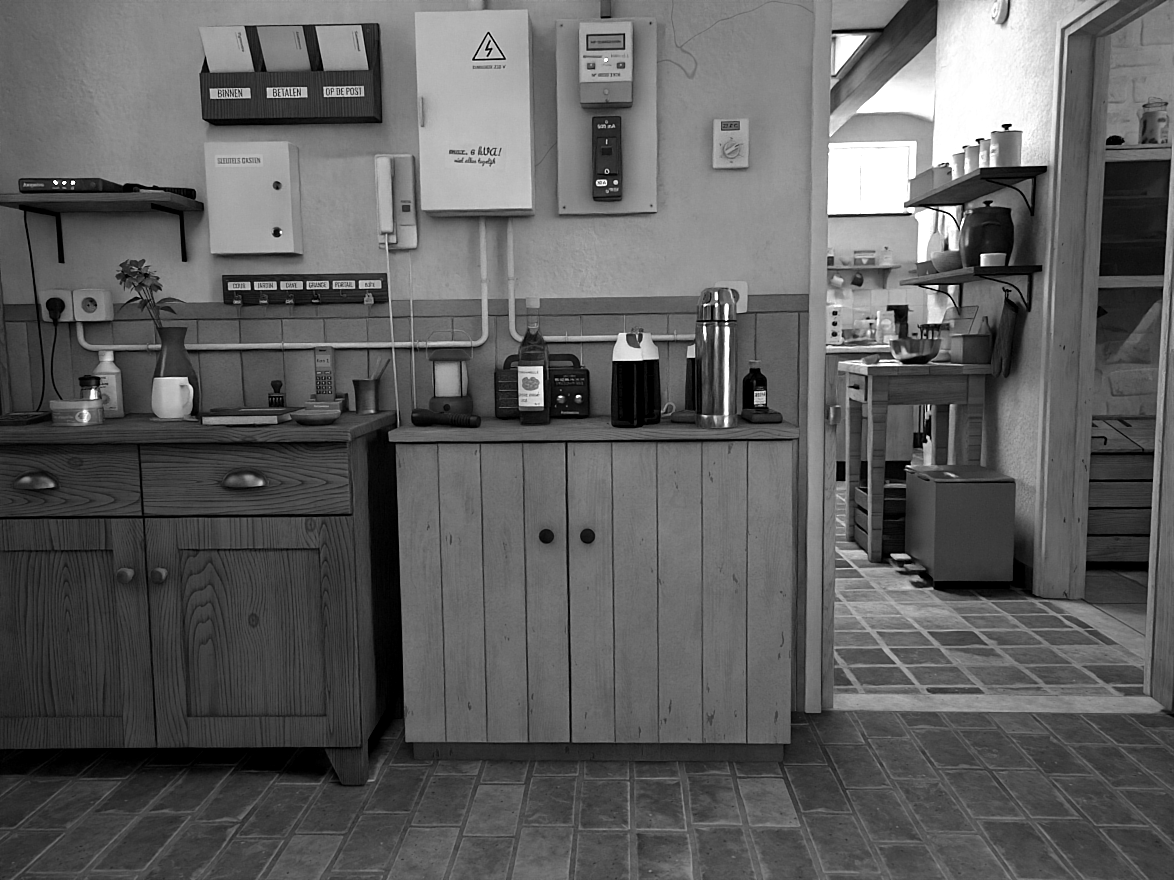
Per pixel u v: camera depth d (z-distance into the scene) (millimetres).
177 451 2137
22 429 2145
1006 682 2825
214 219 2464
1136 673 2894
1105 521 4027
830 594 2555
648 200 2468
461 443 2212
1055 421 3615
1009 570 3798
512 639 2257
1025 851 1922
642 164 2459
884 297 8703
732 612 2230
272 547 2153
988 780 2219
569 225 2513
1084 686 2796
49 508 2162
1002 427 4073
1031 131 3780
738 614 2230
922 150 8561
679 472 2199
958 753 2359
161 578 2138
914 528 4054
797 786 2196
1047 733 2475
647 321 2524
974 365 4116
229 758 2385
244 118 2431
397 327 2551
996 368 4014
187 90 2514
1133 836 1978
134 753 2426
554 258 2523
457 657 2267
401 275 2546
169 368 2411
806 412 2533
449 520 2232
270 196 2453
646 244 2511
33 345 2594
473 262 2534
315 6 2478
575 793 2178
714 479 2198
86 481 2152
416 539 2240
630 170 2461
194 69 2509
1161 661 2596
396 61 2486
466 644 2263
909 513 4121
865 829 2010
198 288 2569
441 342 2532
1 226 2572
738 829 2011
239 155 2444
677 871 1859
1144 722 2540
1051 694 2736
